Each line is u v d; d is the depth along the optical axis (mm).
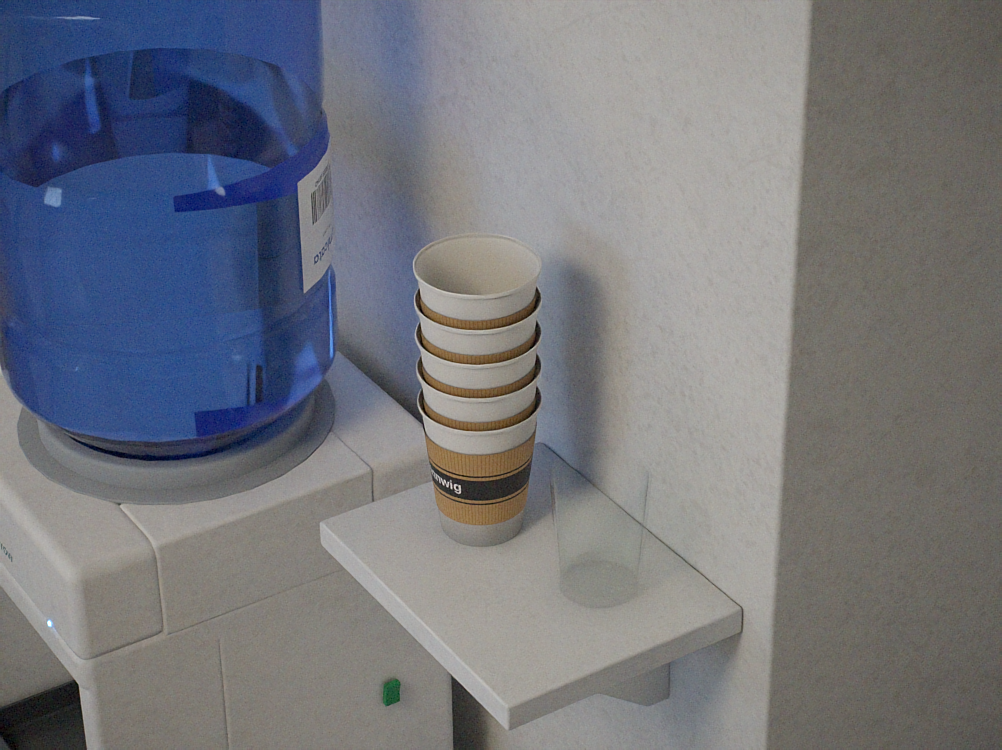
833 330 1605
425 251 1725
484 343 1690
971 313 1676
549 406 1891
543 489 1859
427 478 1960
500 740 2153
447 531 1804
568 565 1776
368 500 1935
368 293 2110
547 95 1753
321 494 1905
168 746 1935
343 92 2035
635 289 1729
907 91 1542
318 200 1837
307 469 1921
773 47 1504
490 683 1662
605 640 1701
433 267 1734
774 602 1700
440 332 1695
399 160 1984
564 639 1702
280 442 1926
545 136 1773
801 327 1586
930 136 1573
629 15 1631
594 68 1688
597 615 1725
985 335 1696
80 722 2207
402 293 2053
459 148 1890
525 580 1761
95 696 1870
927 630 1814
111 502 1885
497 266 1747
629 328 1752
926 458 1721
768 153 1542
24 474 1918
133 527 1856
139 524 1860
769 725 1759
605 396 1811
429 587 1755
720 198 1603
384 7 1927
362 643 2003
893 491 1717
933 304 1650
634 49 1638
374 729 2056
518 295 1682
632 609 1731
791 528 1673
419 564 1779
